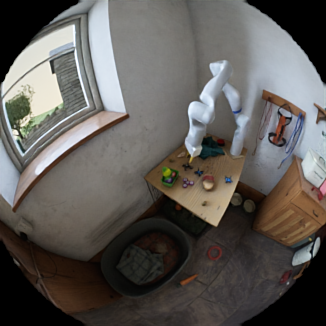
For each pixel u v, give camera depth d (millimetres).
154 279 607
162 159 902
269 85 414
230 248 758
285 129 483
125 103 476
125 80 414
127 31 252
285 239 432
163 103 658
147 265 703
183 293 501
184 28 409
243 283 397
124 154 603
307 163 286
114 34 229
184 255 745
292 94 283
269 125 594
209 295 423
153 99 588
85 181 469
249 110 671
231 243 794
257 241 697
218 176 697
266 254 528
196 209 560
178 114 820
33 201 240
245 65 456
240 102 492
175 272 630
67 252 432
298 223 296
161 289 559
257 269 448
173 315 282
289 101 340
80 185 452
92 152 452
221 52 505
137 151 669
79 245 522
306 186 256
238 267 571
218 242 844
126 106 488
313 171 213
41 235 263
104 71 409
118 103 501
